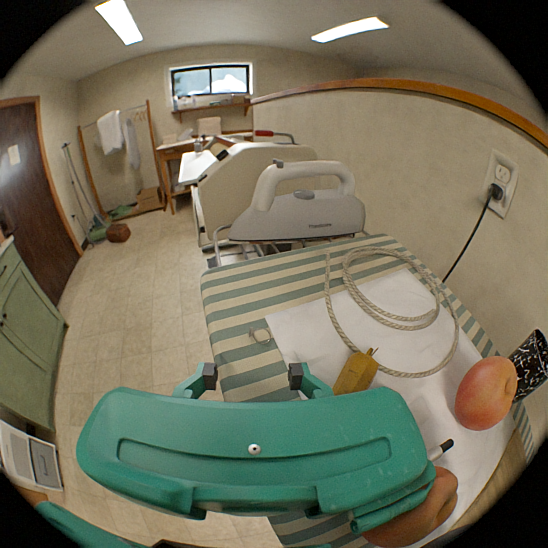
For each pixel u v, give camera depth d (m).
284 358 0.192
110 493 0.370
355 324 0.218
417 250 0.408
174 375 0.978
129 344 1.096
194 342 1.144
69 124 1.252
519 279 0.150
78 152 1.650
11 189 0.590
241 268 0.297
